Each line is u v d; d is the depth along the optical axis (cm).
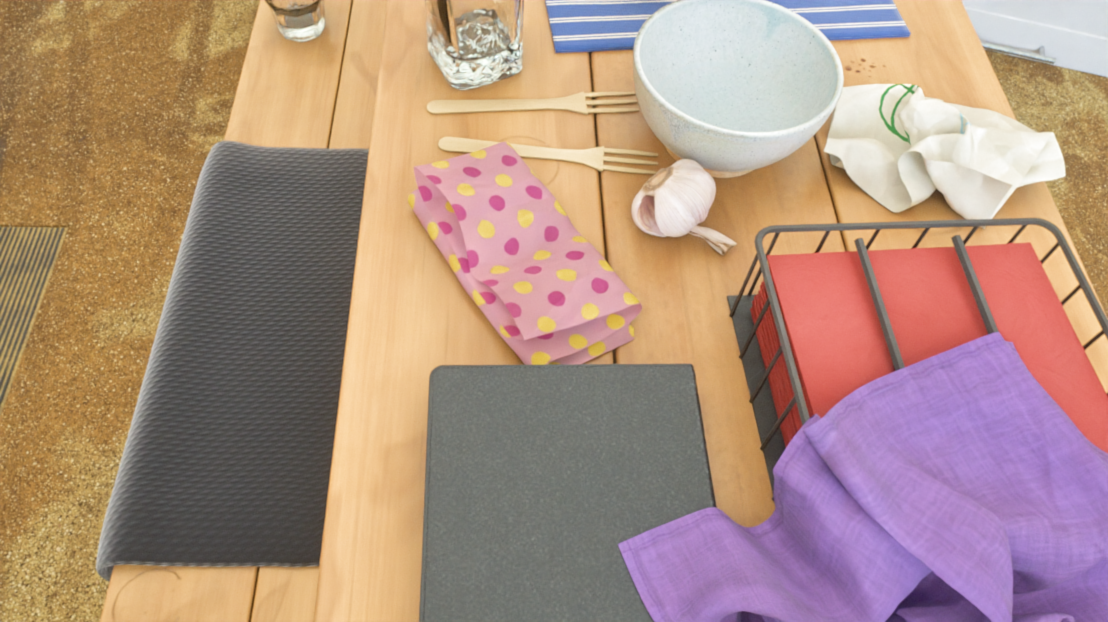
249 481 76.1
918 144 56.9
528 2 69.5
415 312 52.5
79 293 141.8
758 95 61.8
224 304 85.8
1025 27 182.3
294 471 76.9
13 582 116.0
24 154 157.7
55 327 138.0
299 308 86.4
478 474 44.1
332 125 102.9
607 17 68.5
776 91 61.4
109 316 139.7
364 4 114.3
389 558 44.2
